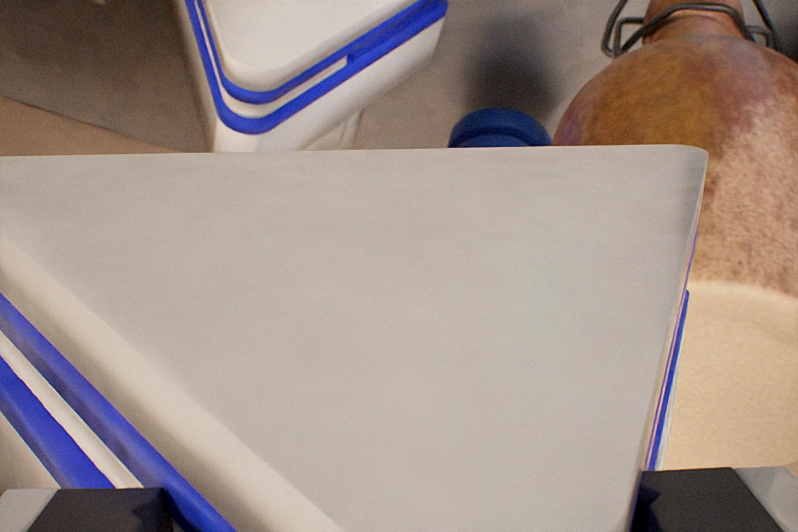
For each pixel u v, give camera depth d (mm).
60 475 126
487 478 78
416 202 139
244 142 365
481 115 444
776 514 87
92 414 111
